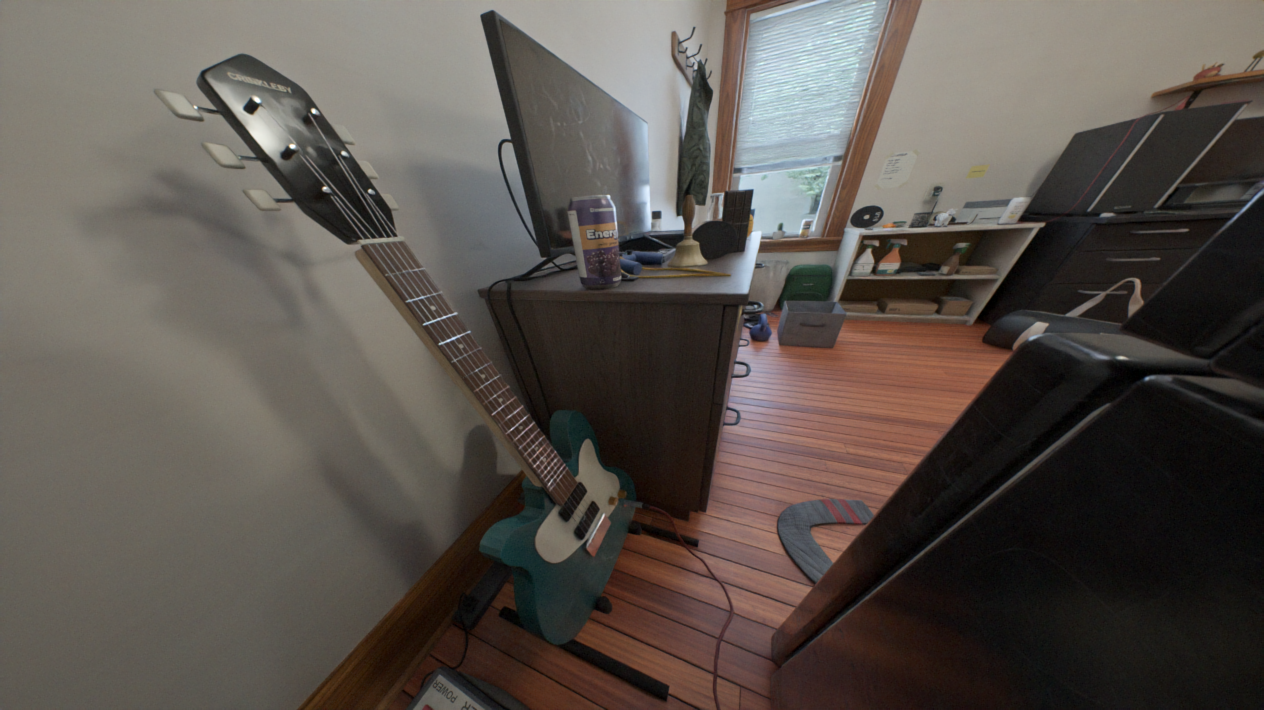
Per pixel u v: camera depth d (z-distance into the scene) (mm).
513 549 407
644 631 609
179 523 309
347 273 403
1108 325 1301
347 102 374
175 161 273
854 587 297
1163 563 99
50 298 234
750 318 2288
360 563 479
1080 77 1502
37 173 223
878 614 246
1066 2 1400
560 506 491
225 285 311
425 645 602
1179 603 94
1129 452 112
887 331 1912
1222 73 1373
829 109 1869
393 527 520
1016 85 1579
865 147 1890
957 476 191
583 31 763
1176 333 98
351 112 379
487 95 548
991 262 1805
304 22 331
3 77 208
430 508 582
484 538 412
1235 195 1549
